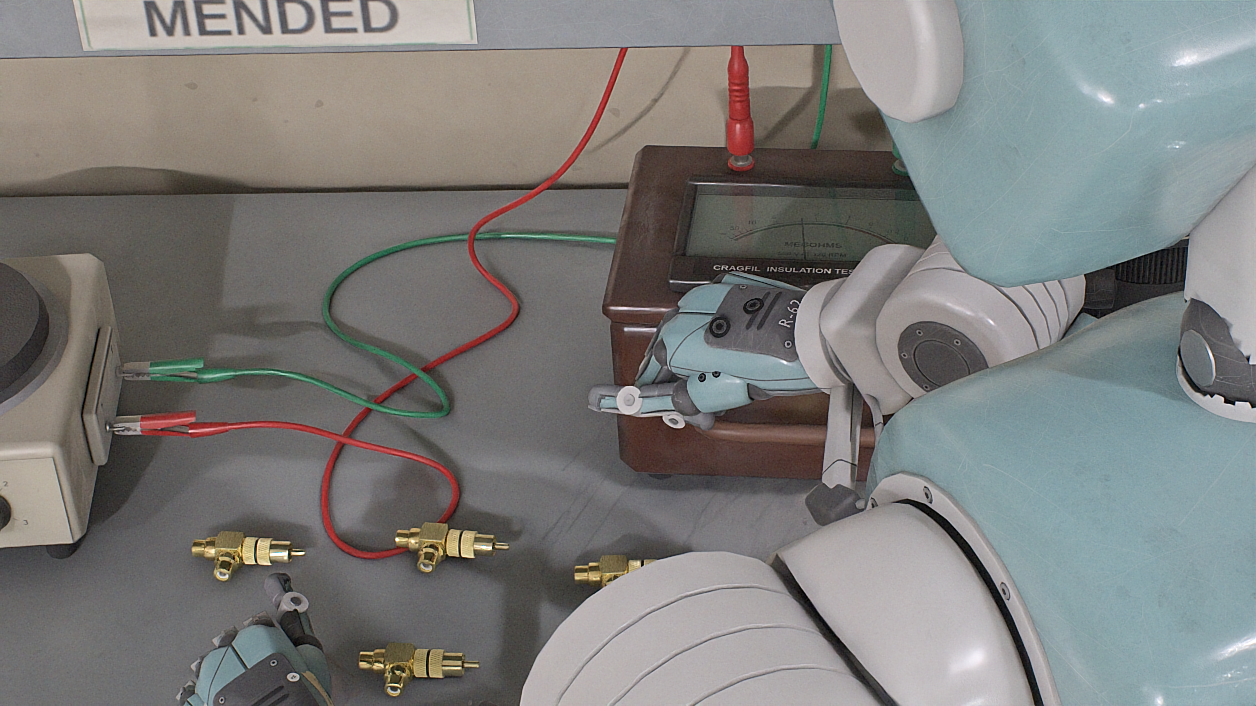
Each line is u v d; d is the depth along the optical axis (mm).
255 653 1079
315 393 1330
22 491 1206
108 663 1189
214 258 1423
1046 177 609
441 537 1223
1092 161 597
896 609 678
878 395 991
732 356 1029
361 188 1481
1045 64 591
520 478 1272
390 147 1464
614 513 1249
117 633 1204
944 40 617
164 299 1397
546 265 1402
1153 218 640
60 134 1470
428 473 1278
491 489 1267
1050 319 956
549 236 1417
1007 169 620
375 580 1222
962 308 937
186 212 1457
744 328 1028
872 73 645
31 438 1197
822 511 974
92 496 1250
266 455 1295
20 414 1210
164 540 1251
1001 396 700
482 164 1467
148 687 1176
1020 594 672
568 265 1401
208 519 1261
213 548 1230
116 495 1278
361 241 1428
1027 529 665
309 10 879
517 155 1462
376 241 1427
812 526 1235
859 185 1237
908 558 686
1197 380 685
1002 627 676
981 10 606
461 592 1213
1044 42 590
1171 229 657
